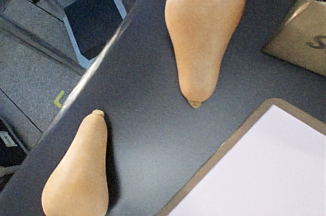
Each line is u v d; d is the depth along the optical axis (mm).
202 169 198
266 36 200
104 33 984
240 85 201
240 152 188
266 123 185
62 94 1305
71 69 941
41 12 1510
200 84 187
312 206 164
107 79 257
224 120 201
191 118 212
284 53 180
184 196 199
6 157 1058
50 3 1107
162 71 233
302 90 182
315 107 177
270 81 192
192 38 181
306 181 168
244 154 187
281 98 187
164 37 239
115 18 976
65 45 1369
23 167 282
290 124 178
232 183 186
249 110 194
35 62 1441
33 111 1368
